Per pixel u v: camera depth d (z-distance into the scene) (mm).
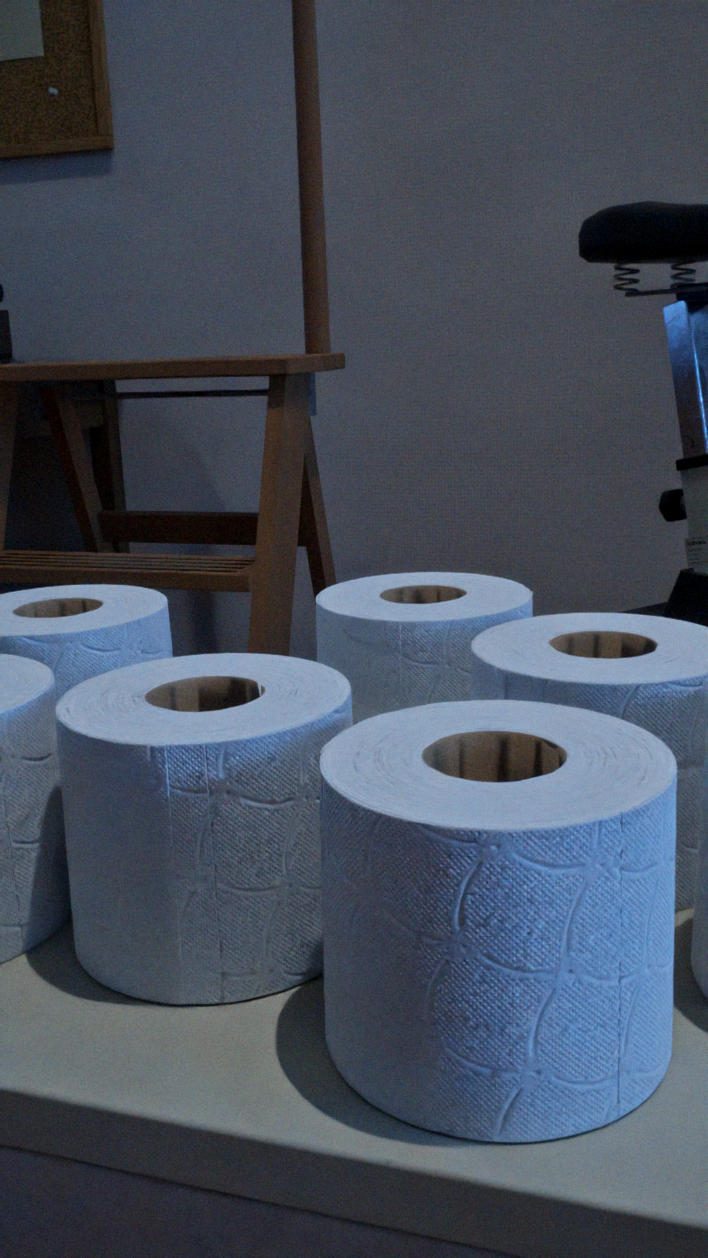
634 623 513
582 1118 329
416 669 537
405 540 1758
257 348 1754
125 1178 358
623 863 317
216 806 384
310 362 1299
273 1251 346
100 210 1777
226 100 1673
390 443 1726
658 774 338
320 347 1374
